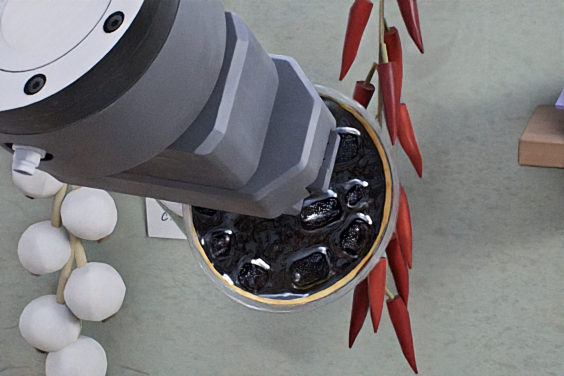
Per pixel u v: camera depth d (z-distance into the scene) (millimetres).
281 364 1021
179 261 1022
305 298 569
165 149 436
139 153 411
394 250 922
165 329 1043
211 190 470
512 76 902
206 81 412
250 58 445
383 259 917
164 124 406
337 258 574
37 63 311
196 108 414
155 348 1051
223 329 1028
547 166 820
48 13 301
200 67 406
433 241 954
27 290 1072
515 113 909
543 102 901
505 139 916
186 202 494
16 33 298
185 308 1032
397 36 882
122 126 393
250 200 466
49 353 1021
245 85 444
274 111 472
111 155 406
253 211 481
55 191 979
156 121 402
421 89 924
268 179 464
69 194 981
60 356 1010
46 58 312
